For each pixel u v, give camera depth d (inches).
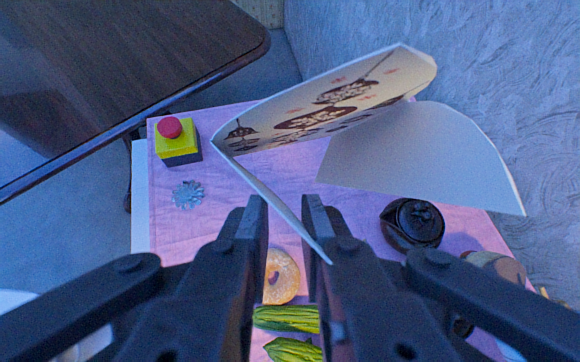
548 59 15.32
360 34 35.93
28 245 48.68
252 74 71.37
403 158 4.61
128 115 27.55
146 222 17.27
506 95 18.12
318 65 55.78
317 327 13.81
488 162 2.90
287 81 70.73
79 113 27.40
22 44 31.73
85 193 53.79
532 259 18.65
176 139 17.65
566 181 15.66
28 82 29.03
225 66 31.69
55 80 29.33
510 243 20.09
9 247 48.38
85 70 30.22
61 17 34.33
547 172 16.57
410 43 26.53
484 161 2.96
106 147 58.97
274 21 78.58
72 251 48.53
